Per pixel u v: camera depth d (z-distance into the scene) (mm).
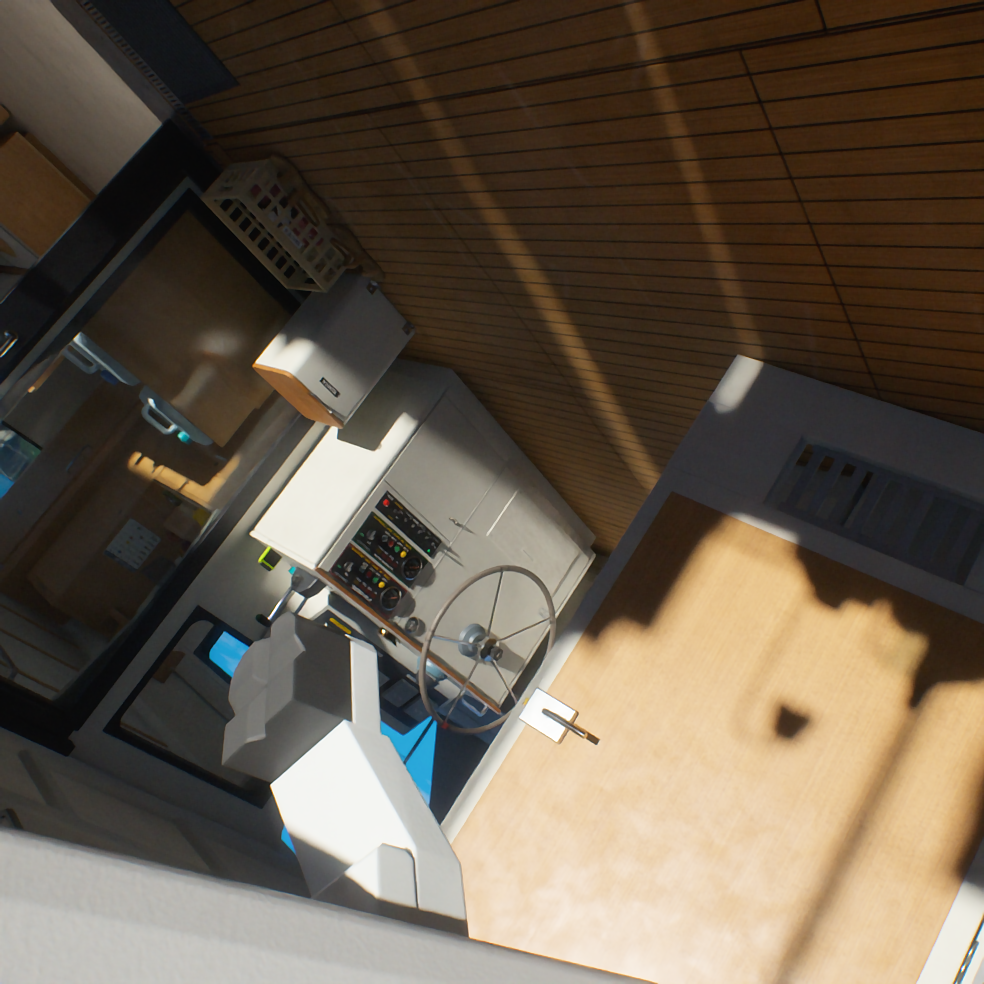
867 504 1978
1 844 73
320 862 121
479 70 1925
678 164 1811
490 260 2614
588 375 2882
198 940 78
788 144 1602
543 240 2353
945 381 1895
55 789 2959
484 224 2460
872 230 1658
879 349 1932
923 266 1659
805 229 1757
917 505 1941
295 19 2163
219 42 2465
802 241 1790
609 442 3251
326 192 2870
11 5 3073
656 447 3047
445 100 2088
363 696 126
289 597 3833
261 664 131
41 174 4195
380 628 3680
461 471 3637
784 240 1818
